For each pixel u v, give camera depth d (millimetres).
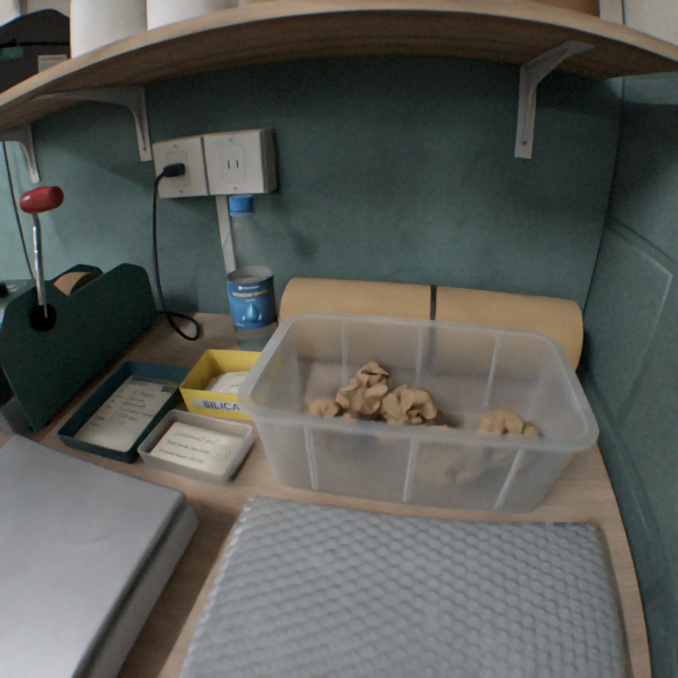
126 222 625
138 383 504
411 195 516
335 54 409
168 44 266
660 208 324
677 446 281
